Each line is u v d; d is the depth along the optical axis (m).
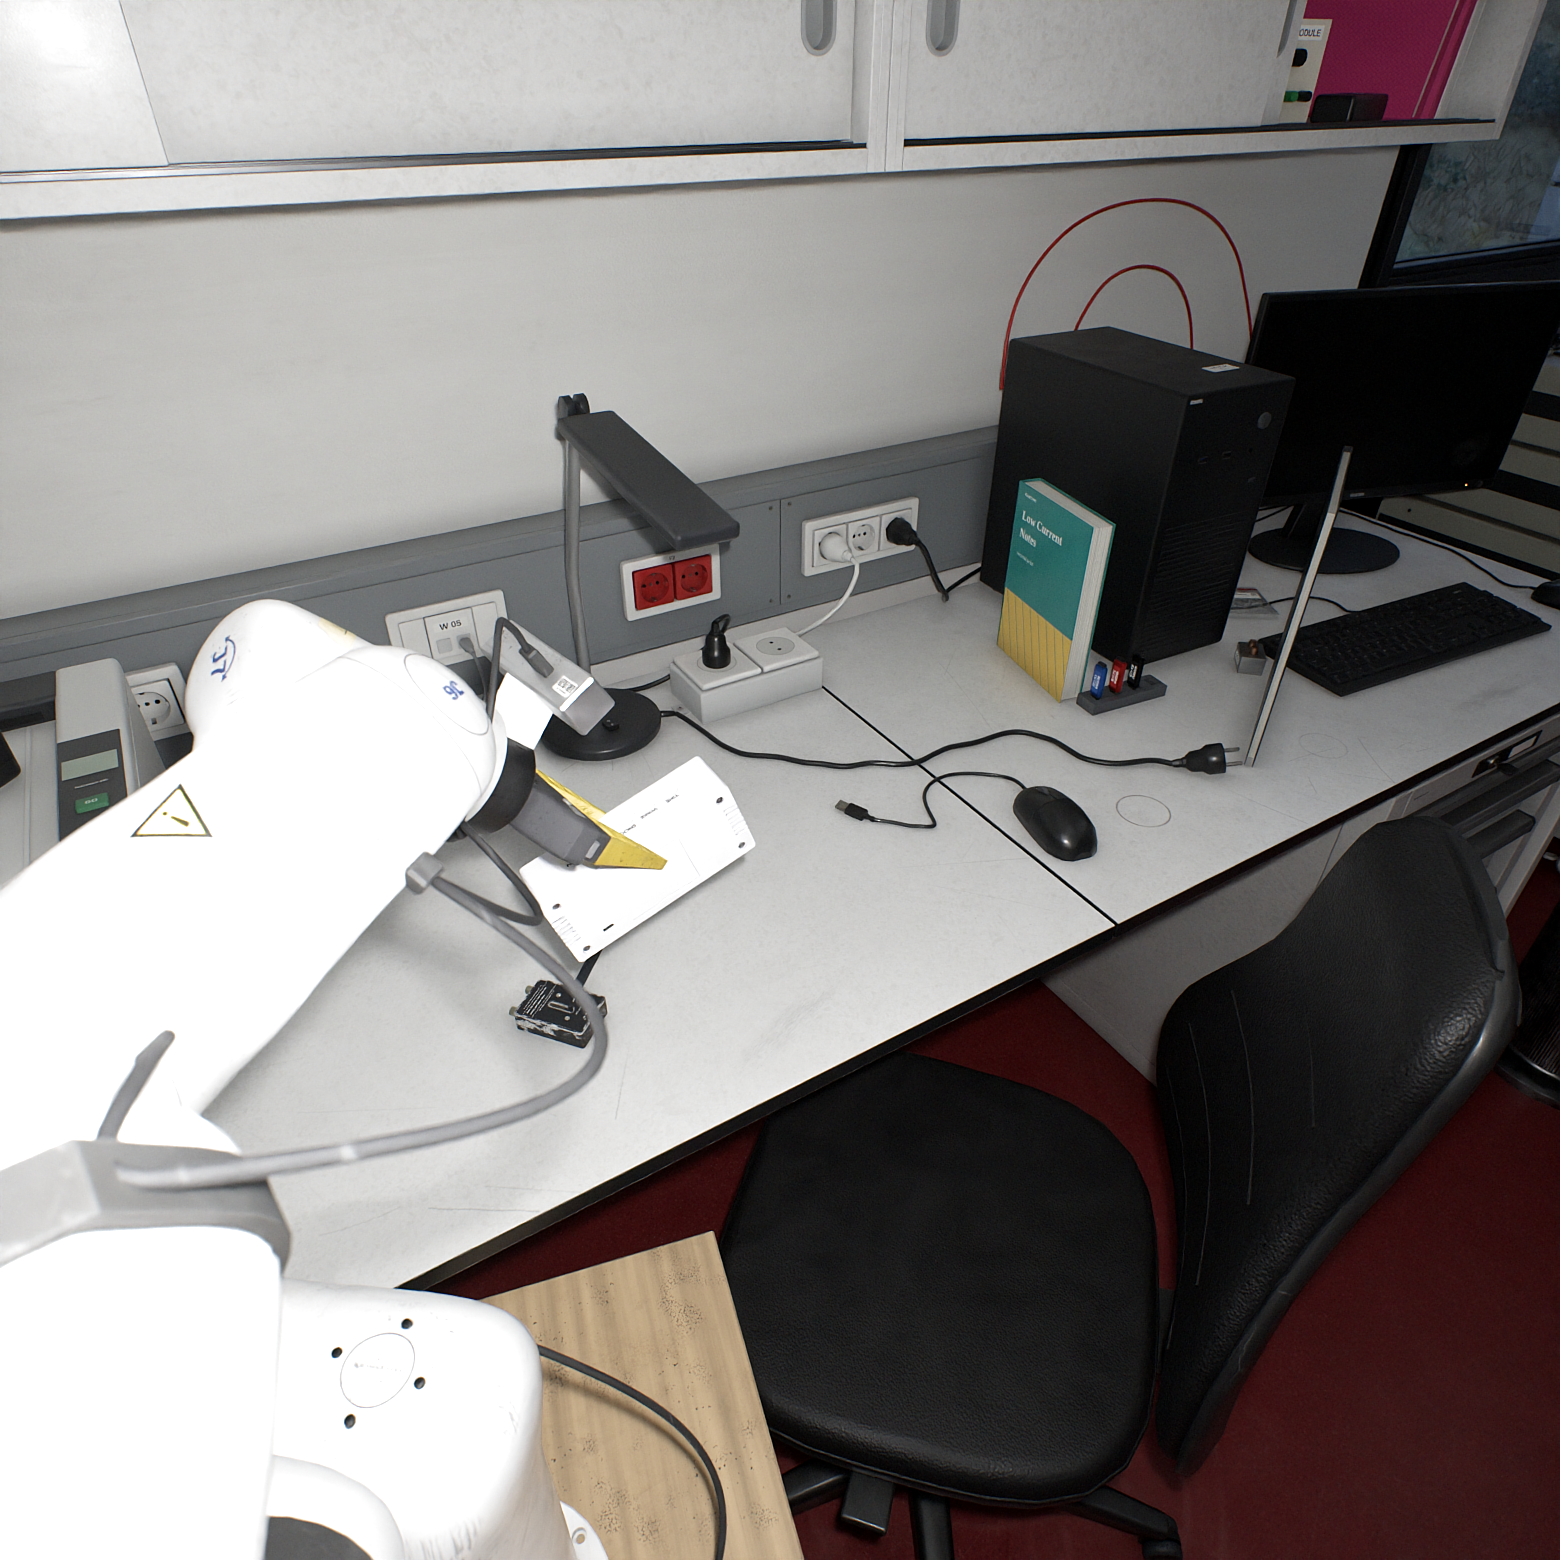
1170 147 1.063
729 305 1.248
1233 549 1.337
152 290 0.948
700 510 0.837
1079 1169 1.102
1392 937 0.682
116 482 1.009
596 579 1.264
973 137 0.966
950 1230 1.043
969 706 1.304
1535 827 1.705
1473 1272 1.615
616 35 0.772
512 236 1.084
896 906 0.996
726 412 1.319
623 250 1.150
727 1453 0.648
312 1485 0.324
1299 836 1.097
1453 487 1.662
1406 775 1.182
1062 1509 1.283
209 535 1.076
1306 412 1.518
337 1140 0.778
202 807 0.295
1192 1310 0.753
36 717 0.924
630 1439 0.654
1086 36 0.955
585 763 1.195
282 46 0.674
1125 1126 1.833
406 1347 0.400
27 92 0.609
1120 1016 1.925
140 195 0.655
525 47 0.745
